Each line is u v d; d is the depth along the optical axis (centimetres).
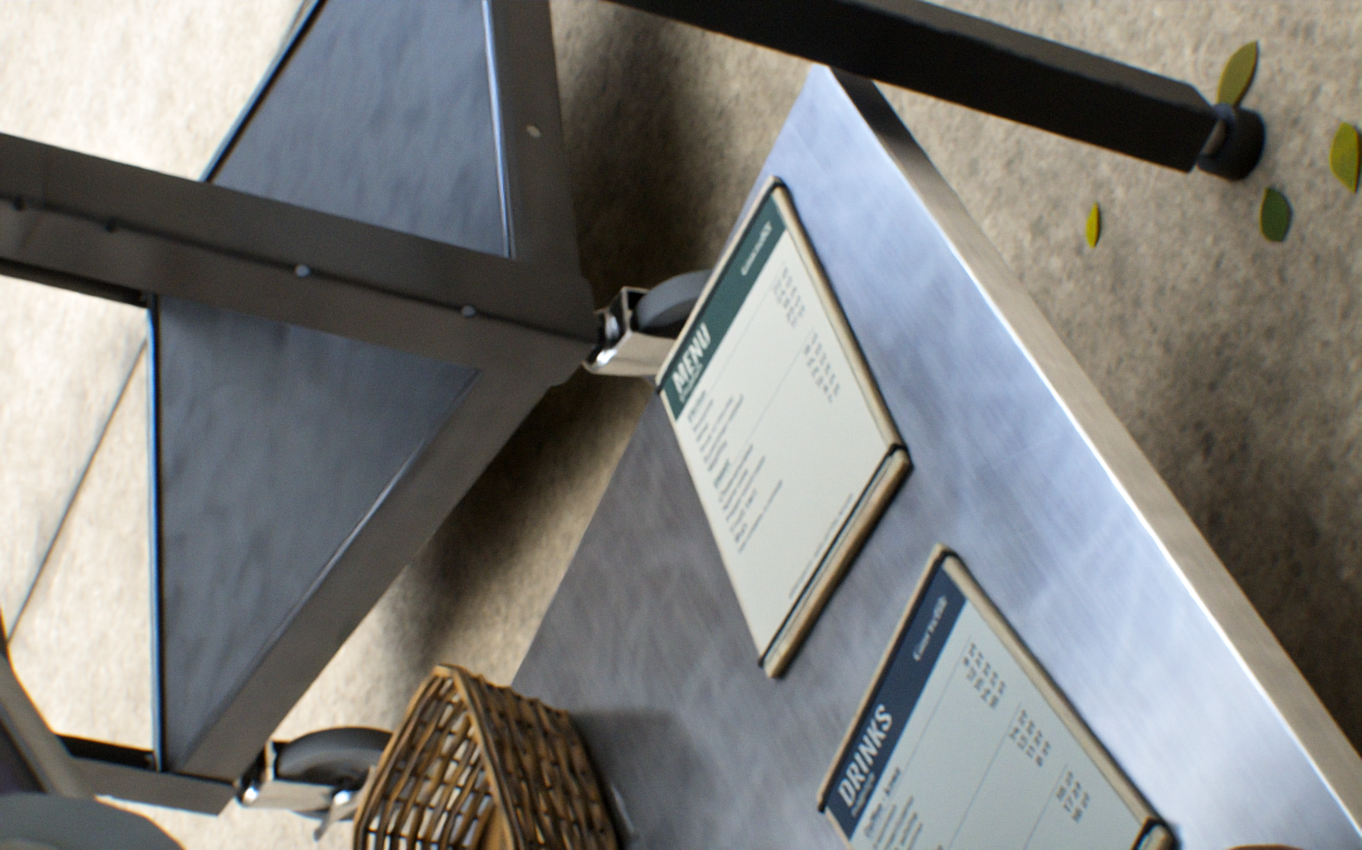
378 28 261.0
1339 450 174.8
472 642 268.0
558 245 228.3
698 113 252.8
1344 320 176.9
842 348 168.6
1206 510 184.2
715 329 181.4
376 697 283.1
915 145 172.9
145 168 213.5
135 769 261.5
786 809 164.6
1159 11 199.5
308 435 254.8
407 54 254.0
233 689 255.2
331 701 292.0
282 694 255.5
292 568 251.6
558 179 232.2
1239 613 138.4
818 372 170.1
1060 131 182.4
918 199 166.5
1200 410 186.8
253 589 258.1
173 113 372.9
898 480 161.7
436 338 222.0
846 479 165.1
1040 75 180.1
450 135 242.4
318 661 252.3
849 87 176.7
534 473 264.6
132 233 210.3
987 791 147.8
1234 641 135.8
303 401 257.4
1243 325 184.9
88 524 367.0
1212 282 188.5
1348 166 179.1
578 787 181.4
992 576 152.7
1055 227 204.5
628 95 264.8
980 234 165.3
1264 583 178.1
